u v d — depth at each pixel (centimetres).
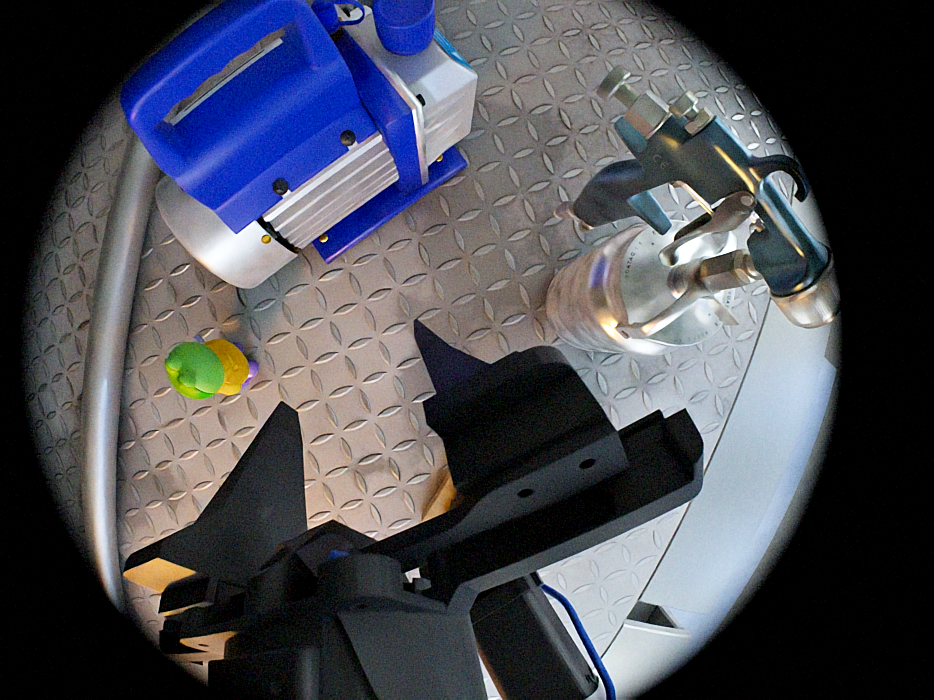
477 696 5.8
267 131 20.4
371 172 27.4
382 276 37.1
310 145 23.6
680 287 19.9
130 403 38.4
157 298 37.9
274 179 24.0
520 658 19.2
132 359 38.3
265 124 20.0
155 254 37.8
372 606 5.7
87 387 34.0
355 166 26.5
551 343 36.8
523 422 6.3
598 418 5.7
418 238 36.9
